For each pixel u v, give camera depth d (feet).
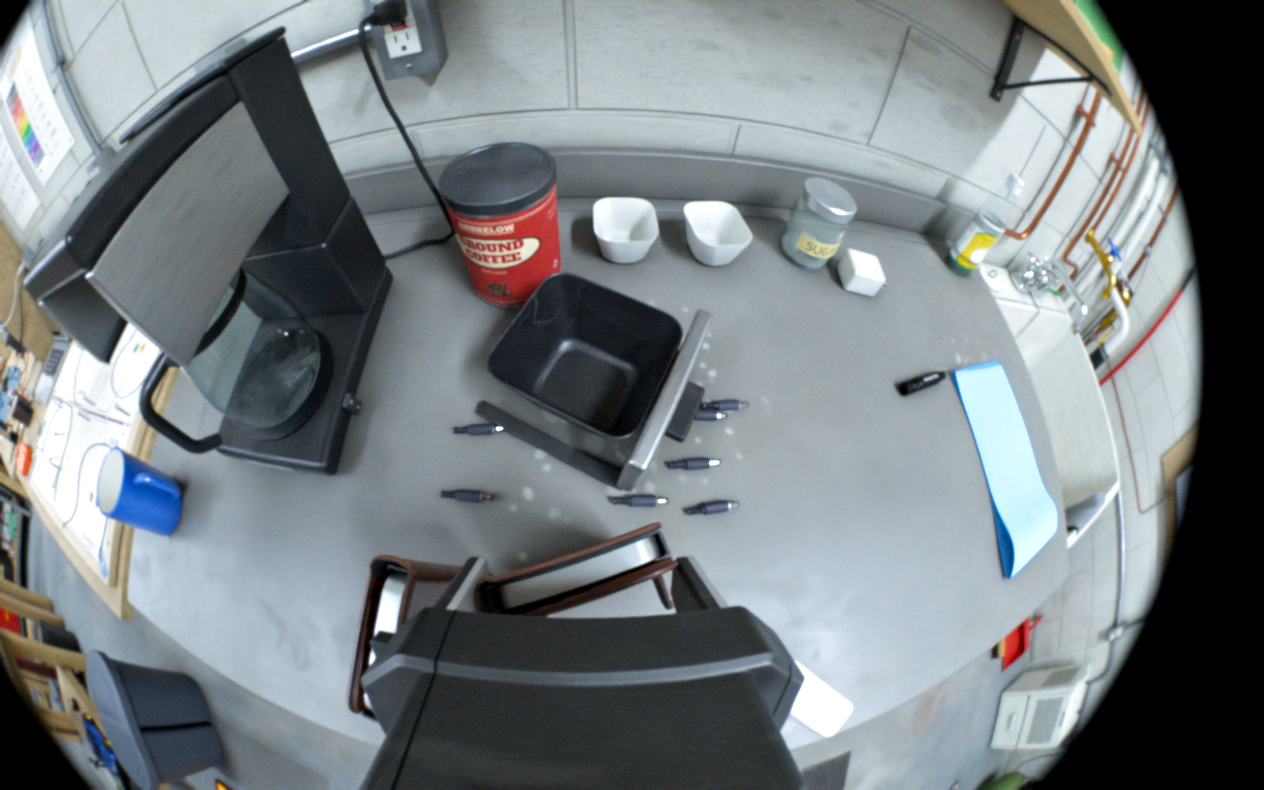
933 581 0.715
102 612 2.310
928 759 1.312
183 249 0.475
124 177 0.304
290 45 0.958
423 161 1.488
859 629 0.703
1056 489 0.696
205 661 0.652
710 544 0.897
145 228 0.377
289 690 0.666
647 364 1.105
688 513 0.937
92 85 0.587
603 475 0.990
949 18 0.580
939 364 1.108
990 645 0.500
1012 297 1.440
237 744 1.923
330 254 0.985
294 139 0.744
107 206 0.283
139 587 0.735
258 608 0.795
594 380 1.151
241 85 0.517
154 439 1.265
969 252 1.230
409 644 0.247
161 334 0.440
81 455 1.085
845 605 0.751
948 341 1.159
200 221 0.507
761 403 1.093
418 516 0.971
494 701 0.203
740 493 0.960
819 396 1.089
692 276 1.365
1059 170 0.781
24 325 1.320
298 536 0.929
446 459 1.056
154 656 2.278
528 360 1.097
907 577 0.748
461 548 0.925
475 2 0.950
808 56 0.993
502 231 1.027
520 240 1.071
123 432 1.185
